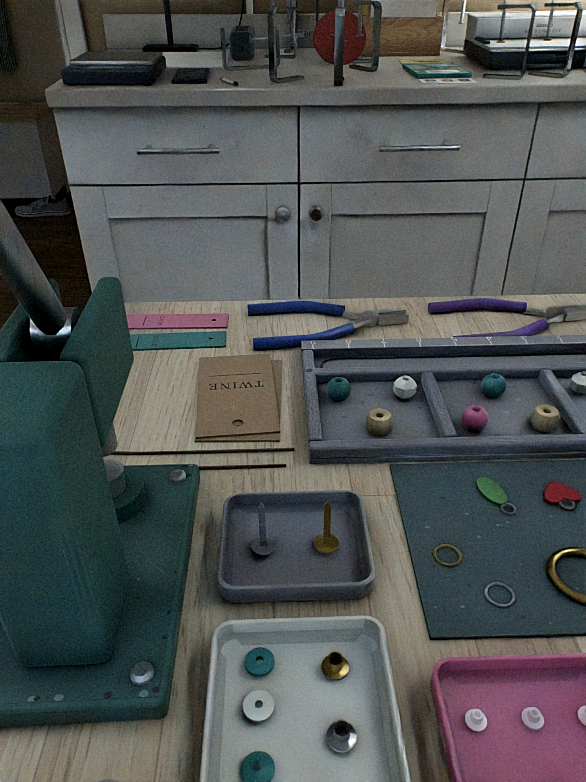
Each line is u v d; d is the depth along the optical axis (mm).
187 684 254
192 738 237
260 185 1409
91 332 233
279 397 413
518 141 1378
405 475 351
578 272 1567
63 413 198
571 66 1442
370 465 361
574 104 1341
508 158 1397
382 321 492
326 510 293
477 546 309
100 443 242
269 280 1538
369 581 280
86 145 1349
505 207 1459
